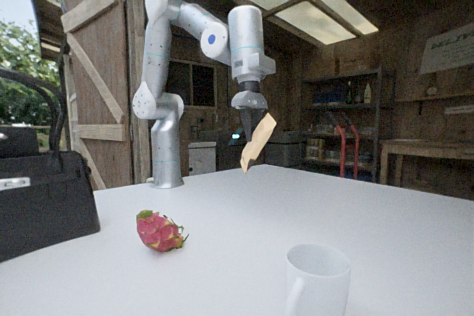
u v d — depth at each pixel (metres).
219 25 0.712
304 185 1.132
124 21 1.399
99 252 0.548
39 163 0.570
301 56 4.058
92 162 1.836
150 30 0.948
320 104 3.493
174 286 0.434
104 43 1.549
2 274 0.511
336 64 3.252
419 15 2.950
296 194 0.991
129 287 0.430
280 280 0.450
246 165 0.701
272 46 4.052
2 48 19.868
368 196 0.957
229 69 3.529
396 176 3.011
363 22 3.104
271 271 0.479
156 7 0.899
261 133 0.670
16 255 0.555
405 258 0.522
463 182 2.663
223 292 0.419
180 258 0.526
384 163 2.654
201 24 0.868
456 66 2.648
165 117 1.092
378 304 0.393
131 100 1.470
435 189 2.808
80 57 1.768
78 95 1.919
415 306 0.401
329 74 3.294
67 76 4.888
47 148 6.171
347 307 0.382
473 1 2.631
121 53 1.421
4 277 0.501
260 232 0.650
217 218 0.746
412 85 2.884
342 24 3.003
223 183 1.174
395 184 3.026
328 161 3.394
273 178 1.275
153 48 0.961
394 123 3.059
